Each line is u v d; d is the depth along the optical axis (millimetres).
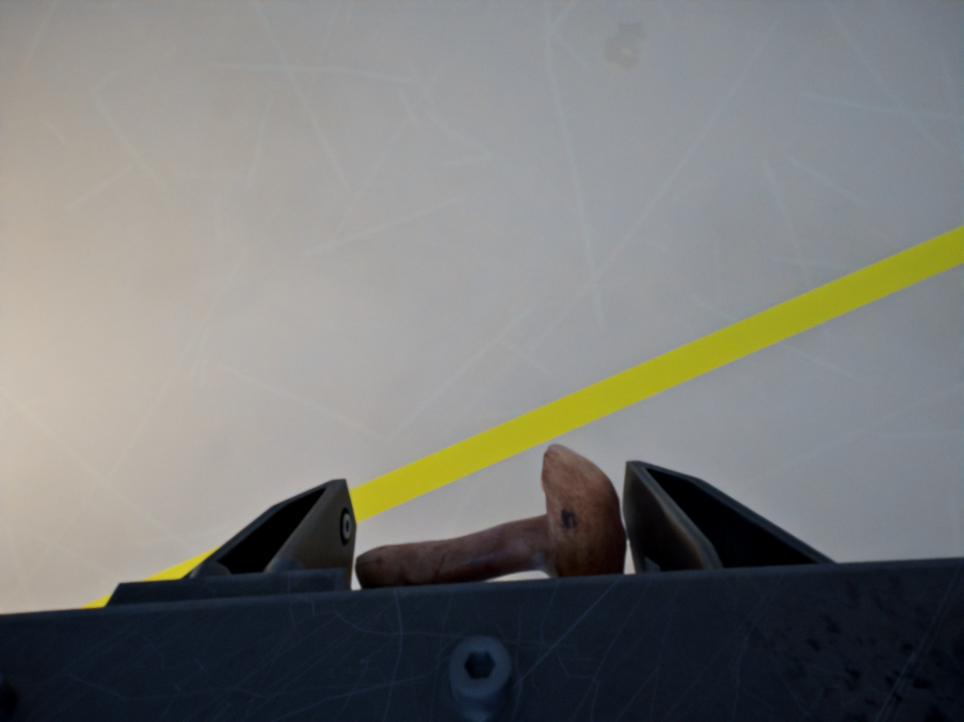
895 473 378
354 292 397
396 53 406
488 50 404
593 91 400
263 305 399
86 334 402
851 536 376
